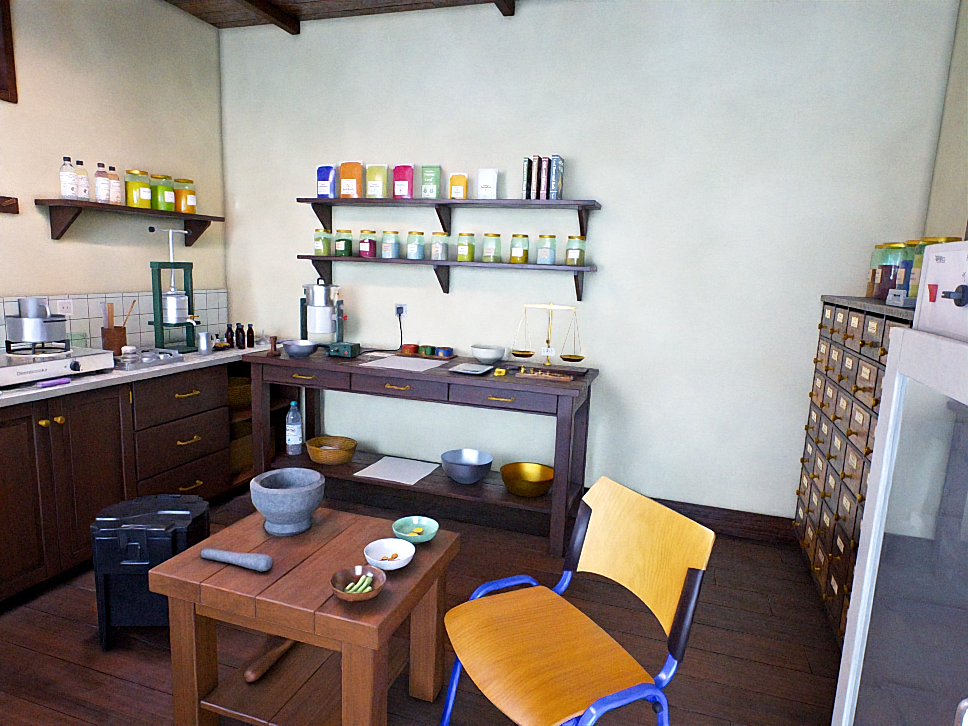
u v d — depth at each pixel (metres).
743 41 2.864
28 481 2.272
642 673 1.392
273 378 3.253
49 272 2.877
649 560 1.555
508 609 1.618
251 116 3.749
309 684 1.753
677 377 3.180
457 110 3.340
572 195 3.213
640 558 1.584
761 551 3.031
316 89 3.586
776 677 2.085
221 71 3.769
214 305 3.881
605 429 3.340
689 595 1.386
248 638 2.176
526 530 3.158
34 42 2.719
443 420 3.640
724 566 2.859
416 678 1.901
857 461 2.105
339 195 3.639
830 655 2.218
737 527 3.180
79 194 2.849
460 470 3.139
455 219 3.434
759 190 2.934
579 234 3.231
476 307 3.471
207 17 3.553
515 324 3.413
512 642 1.476
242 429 3.925
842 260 2.867
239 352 3.329
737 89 2.901
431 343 3.591
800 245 2.913
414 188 3.484
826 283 2.902
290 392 3.883
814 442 2.619
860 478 2.047
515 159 3.279
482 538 3.046
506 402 2.858
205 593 1.554
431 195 3.334
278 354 3.251
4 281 2.691
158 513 2.159
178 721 1.696
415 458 3.737
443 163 3.409
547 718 1.244
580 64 3.106
